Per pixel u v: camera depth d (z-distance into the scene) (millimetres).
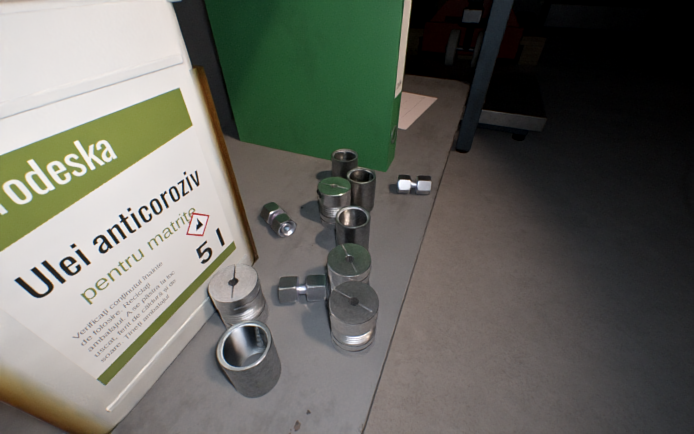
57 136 140
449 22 1724
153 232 200
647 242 645
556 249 628
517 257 610
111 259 178
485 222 692
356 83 411
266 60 440
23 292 143
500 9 697
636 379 433
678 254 619
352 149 478
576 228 678
